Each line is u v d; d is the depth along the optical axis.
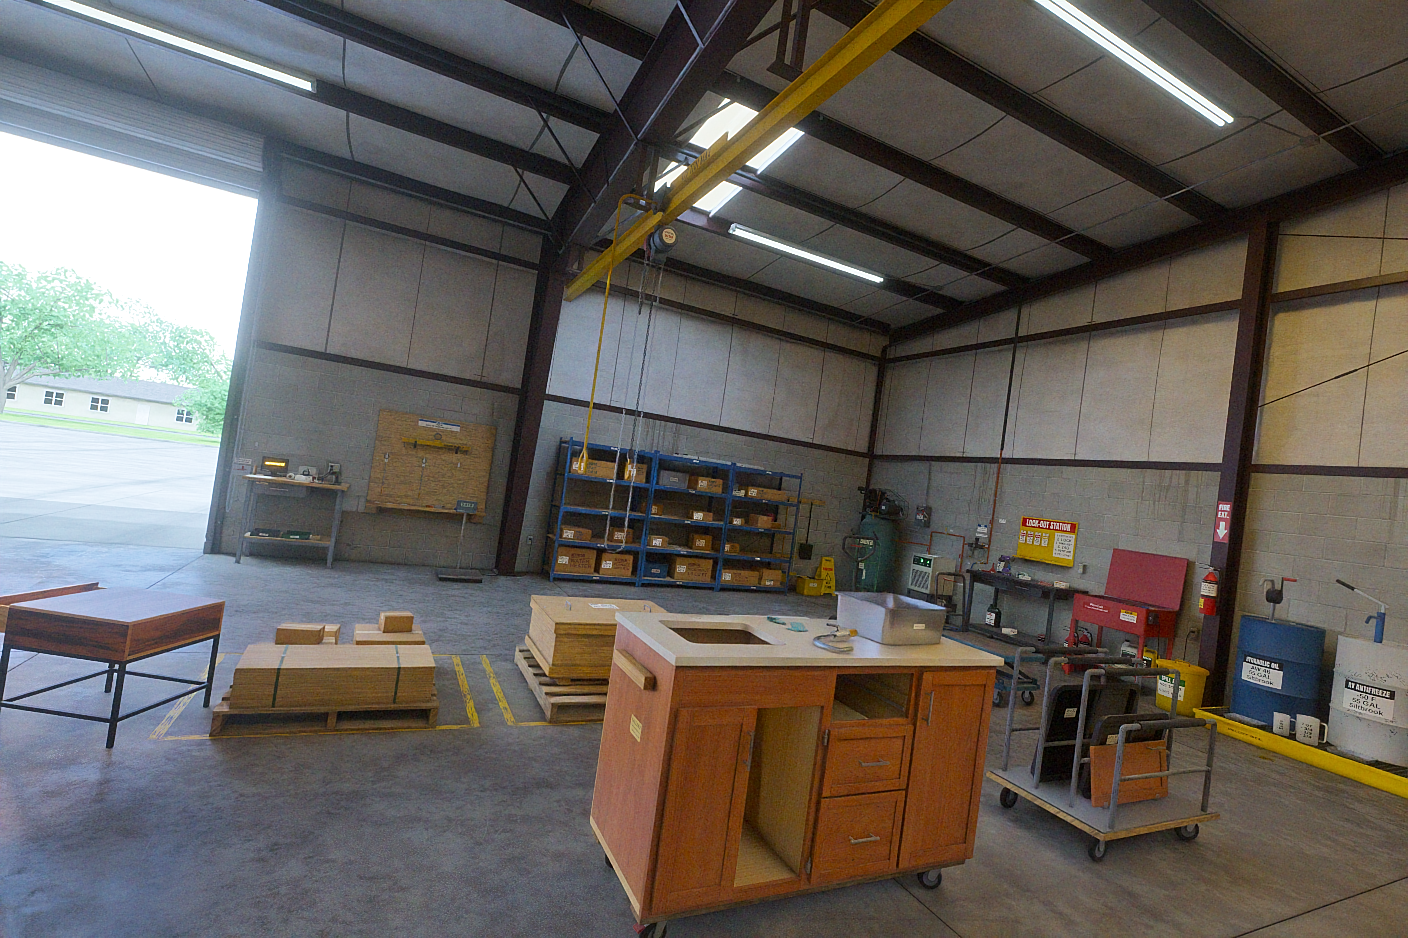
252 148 7.018
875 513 10.289
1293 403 6.375
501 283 8.842
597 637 4.279
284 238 7.720
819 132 6.242
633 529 9.570
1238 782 4.473
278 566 7.145
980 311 9.827
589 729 3.846
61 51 6.332
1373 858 3.560
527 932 2.121
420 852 2.462
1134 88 5.467
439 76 6.162
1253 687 5.701
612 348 9.543
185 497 11.932
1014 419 9.209
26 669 3.602
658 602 8.093
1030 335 8.982
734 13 3.914
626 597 8.131
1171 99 5.274
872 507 10.322
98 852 2.219
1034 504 8.584
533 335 8.867
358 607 5.885
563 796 3.025
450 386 8.440
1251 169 6.355
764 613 8.336
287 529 7.710
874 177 7.118
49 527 7.545
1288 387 6.429
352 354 8.087
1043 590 7.690
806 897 2.512
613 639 4.328
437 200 8.183
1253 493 6.437
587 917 2.231
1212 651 6.352
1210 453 6.970
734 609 8.327
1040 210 7.534
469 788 2.980
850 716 2.729
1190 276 7.383
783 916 2.380
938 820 2.553
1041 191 7.112
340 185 7.959
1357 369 5.832
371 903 2.155
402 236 8.285
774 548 10.727
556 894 2.328
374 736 3.371
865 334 11.587
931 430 10.608
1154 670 3.491
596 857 2.584
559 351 9.203
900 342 11.267
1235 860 3.312
